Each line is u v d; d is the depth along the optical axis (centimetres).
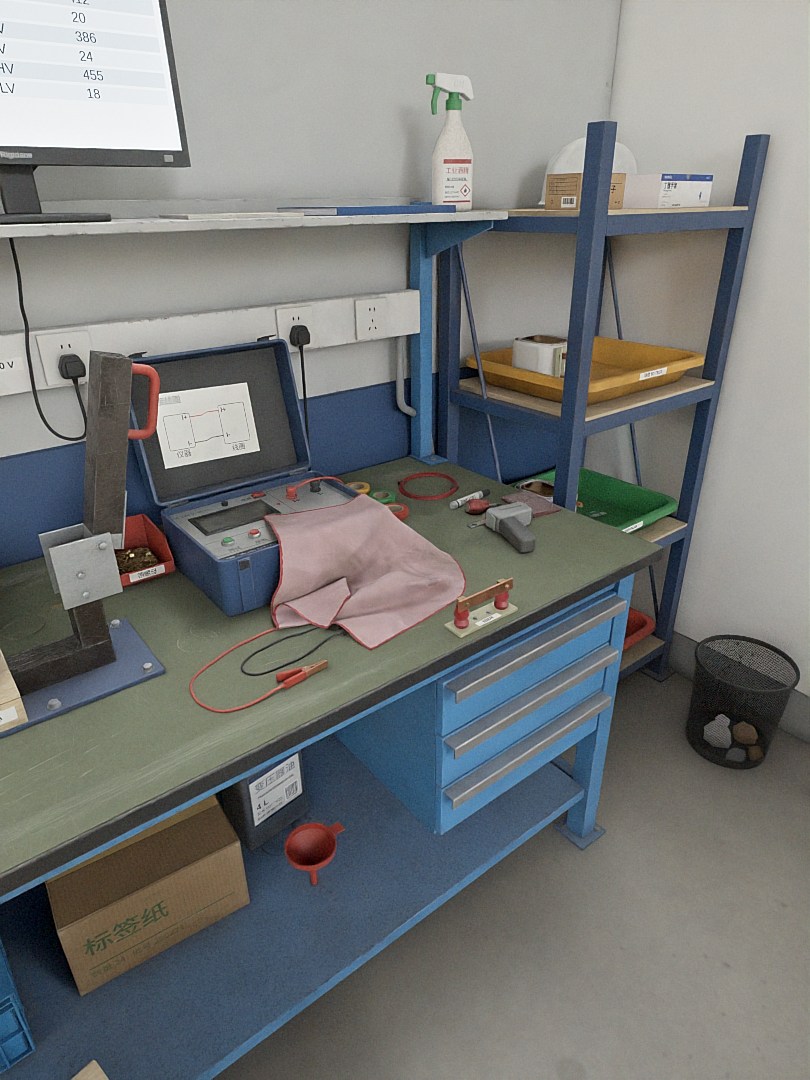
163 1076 109.4
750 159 160.8
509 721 122.9
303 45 134.5
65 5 94.3
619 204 150.0
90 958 118.5
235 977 123.3
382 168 154.0
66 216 97.3
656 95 179.5
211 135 129.8
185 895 125.7
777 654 190.8
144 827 85.3
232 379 137.8
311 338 149.5
